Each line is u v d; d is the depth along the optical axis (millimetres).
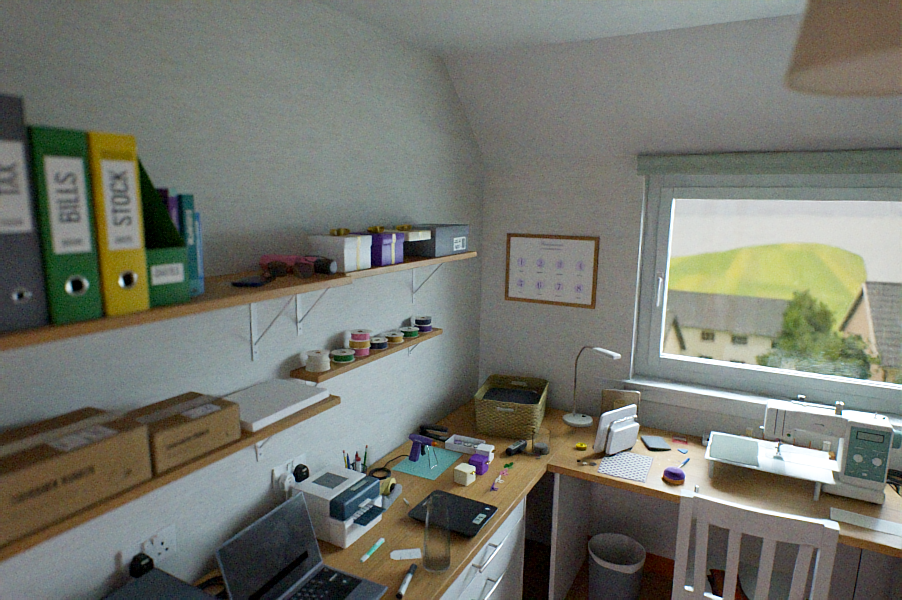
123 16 1280
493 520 1897
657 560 2804
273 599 1467
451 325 2810
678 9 1831
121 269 1026
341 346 2074
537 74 2397
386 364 2342
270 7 1639
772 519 1642
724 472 2255
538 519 3038
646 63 2186
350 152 2012
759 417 2488
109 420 1168
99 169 975
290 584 1524
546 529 3023
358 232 1908
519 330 2993
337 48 1901
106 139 980
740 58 2046
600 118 2479
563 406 2937
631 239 2650
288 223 1784
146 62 1336
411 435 2297
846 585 2432
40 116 1155
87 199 968
